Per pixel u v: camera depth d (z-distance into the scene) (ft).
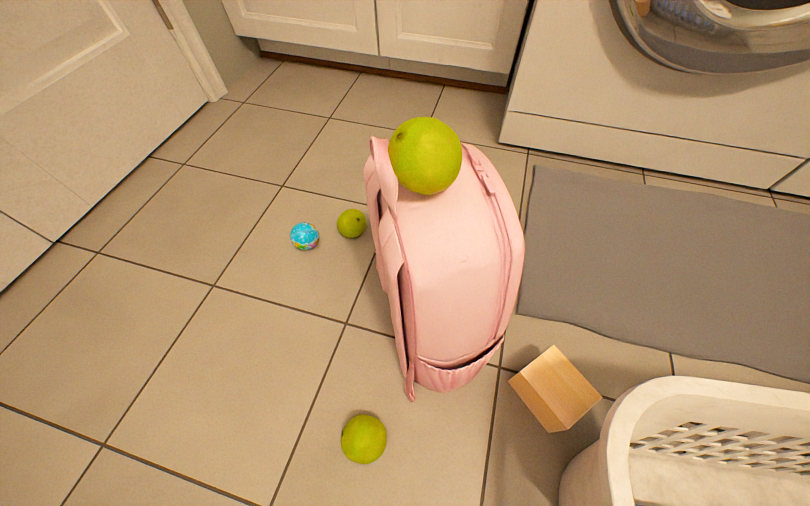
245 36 3.492
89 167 2.507
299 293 2.210
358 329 2.068
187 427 1.771
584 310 2.099
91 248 2.422
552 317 2.067
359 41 3.190
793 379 1.874
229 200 2.677
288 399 1.845
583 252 2.357
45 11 2.081
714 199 2.605
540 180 2.733
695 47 1.879
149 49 2.725
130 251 2.405
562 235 2.440
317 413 1.805
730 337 2.002
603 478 0.940
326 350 1.997
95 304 2.173
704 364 1.939
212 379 1.907
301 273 2.295
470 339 1.274
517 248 1.074
